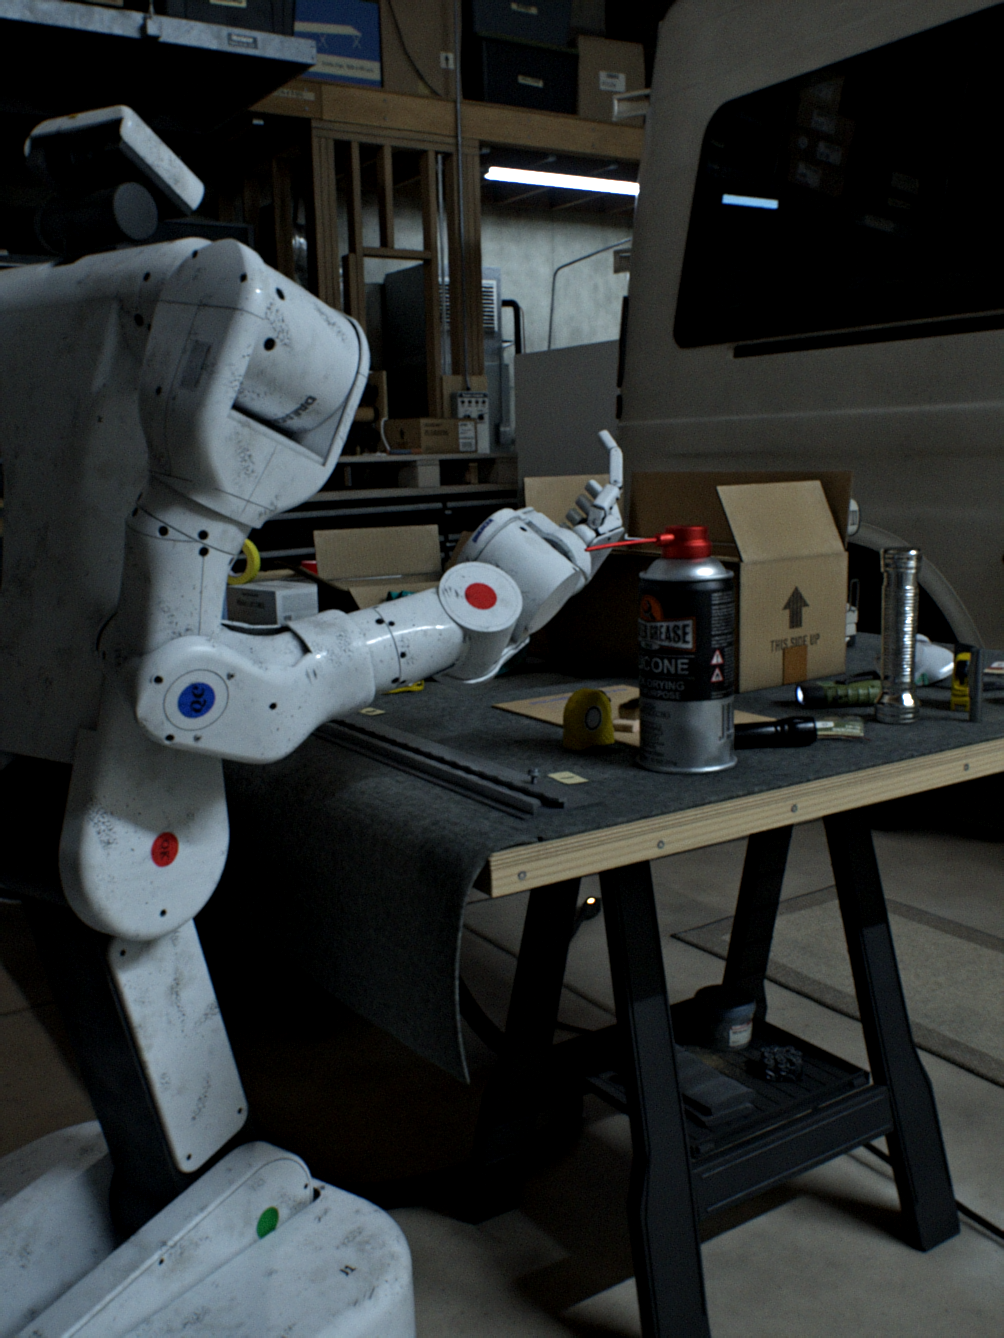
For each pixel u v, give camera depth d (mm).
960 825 3739
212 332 898
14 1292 1183
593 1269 1756
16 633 1094
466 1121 2152
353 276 6029
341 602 2000
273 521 4673
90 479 1045
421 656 1099
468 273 6354
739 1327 1633
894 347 3415
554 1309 1676
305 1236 1221
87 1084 1215
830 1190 1928
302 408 970
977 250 5289
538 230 8034
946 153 5121
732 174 4703
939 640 3431
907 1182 1775
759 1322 1642
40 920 1136
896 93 4923
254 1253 1197
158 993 1149
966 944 2841
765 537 1669
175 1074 1173
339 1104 2219
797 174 4726
